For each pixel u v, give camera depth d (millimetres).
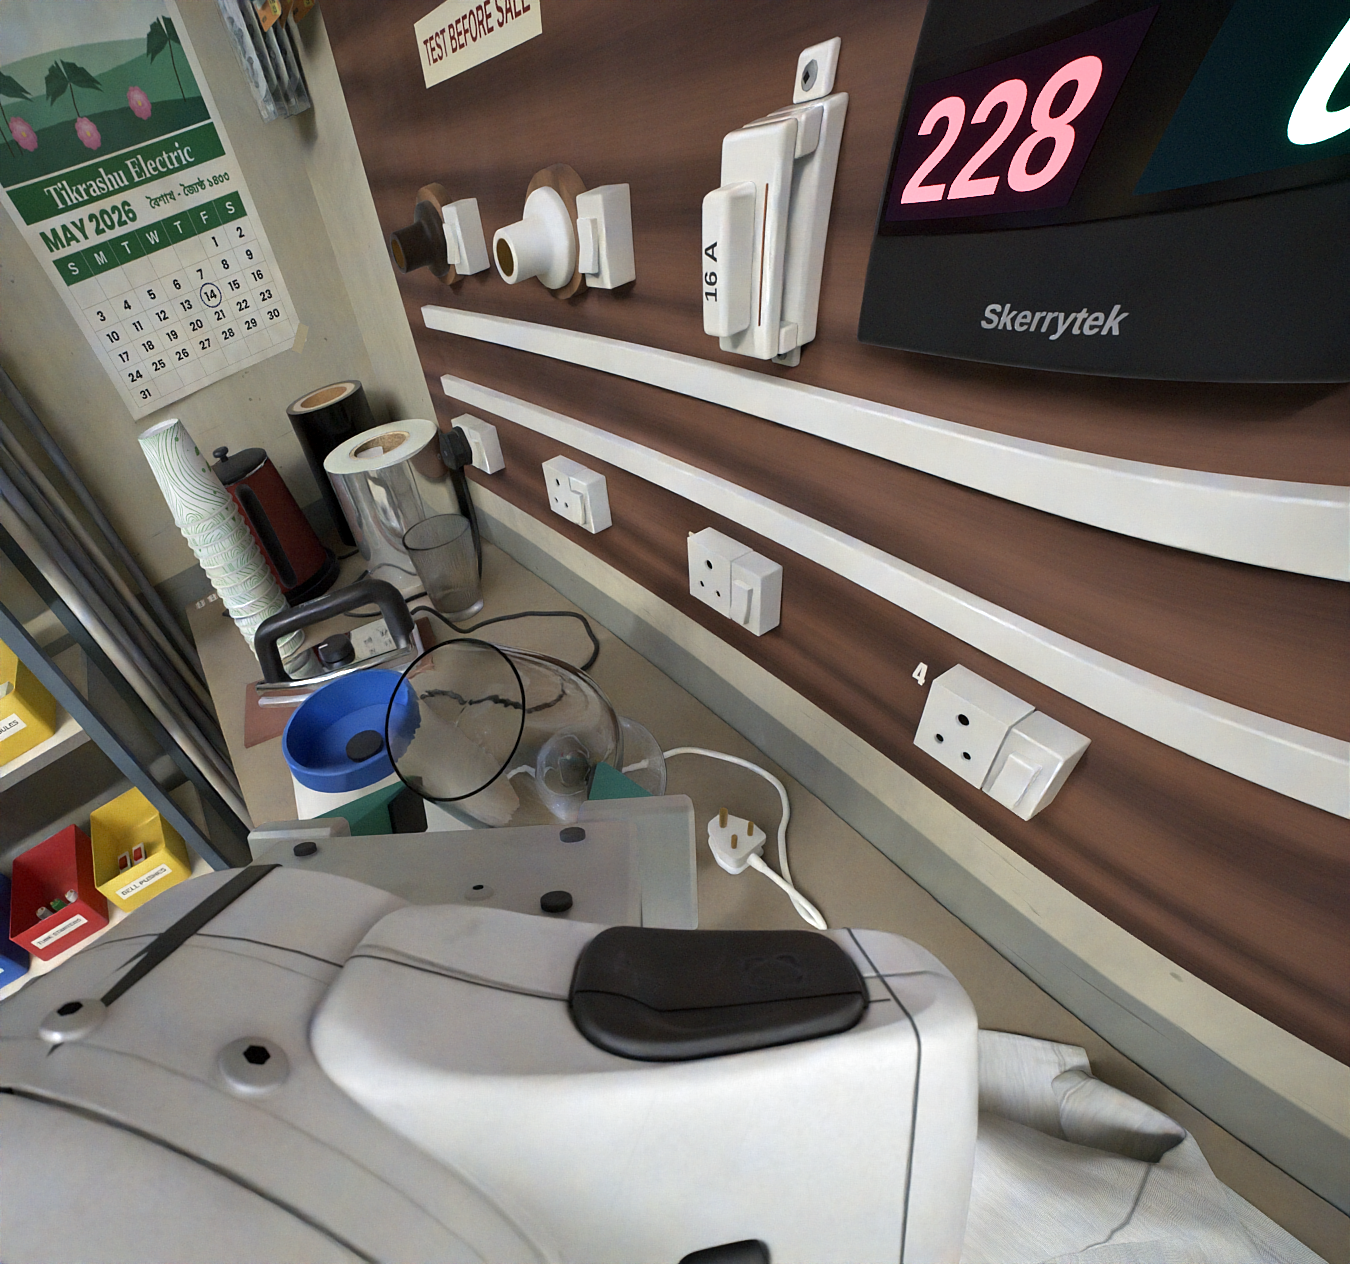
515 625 855
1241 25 167
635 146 359
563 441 599
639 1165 58
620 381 492
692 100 318
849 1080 59
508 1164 57
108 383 899
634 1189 59
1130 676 270
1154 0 174
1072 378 243
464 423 760
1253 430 213
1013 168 204
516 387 640
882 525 355
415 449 841
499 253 446
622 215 385
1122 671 273
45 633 1070
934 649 367
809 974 69
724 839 556
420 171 571
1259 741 242
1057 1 187
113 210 793
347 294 969
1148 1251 329
